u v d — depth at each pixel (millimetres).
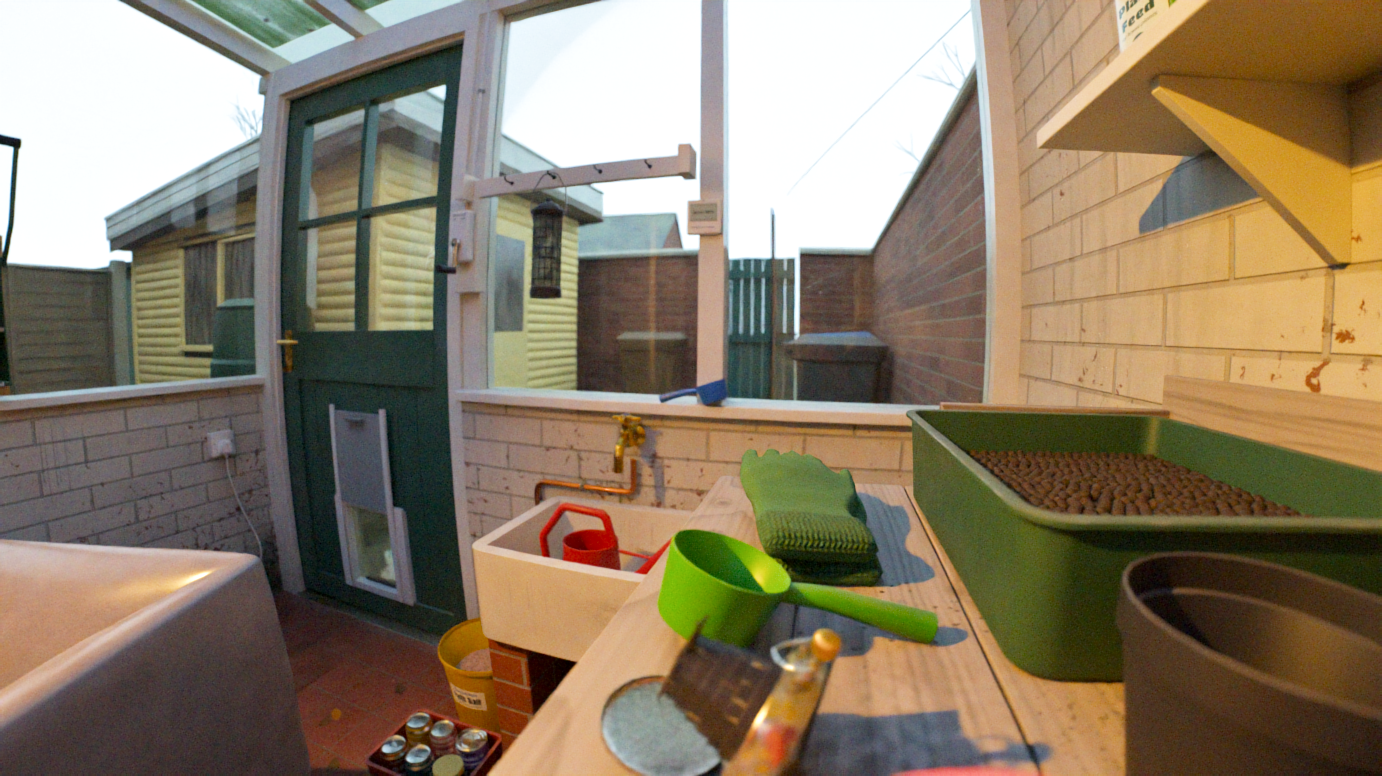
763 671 165
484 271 1331
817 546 318
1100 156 647
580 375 5685
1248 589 154
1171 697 119
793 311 5108
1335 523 160
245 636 554
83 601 488
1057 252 819
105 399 1116
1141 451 459
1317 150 280
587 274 5583
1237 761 100
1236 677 100
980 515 280
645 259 5401
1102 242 660
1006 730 183
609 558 992
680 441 1210
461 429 1375
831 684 227
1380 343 259
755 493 398
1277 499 293
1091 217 689
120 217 3151
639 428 1225
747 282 5205
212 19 1317
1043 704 196
